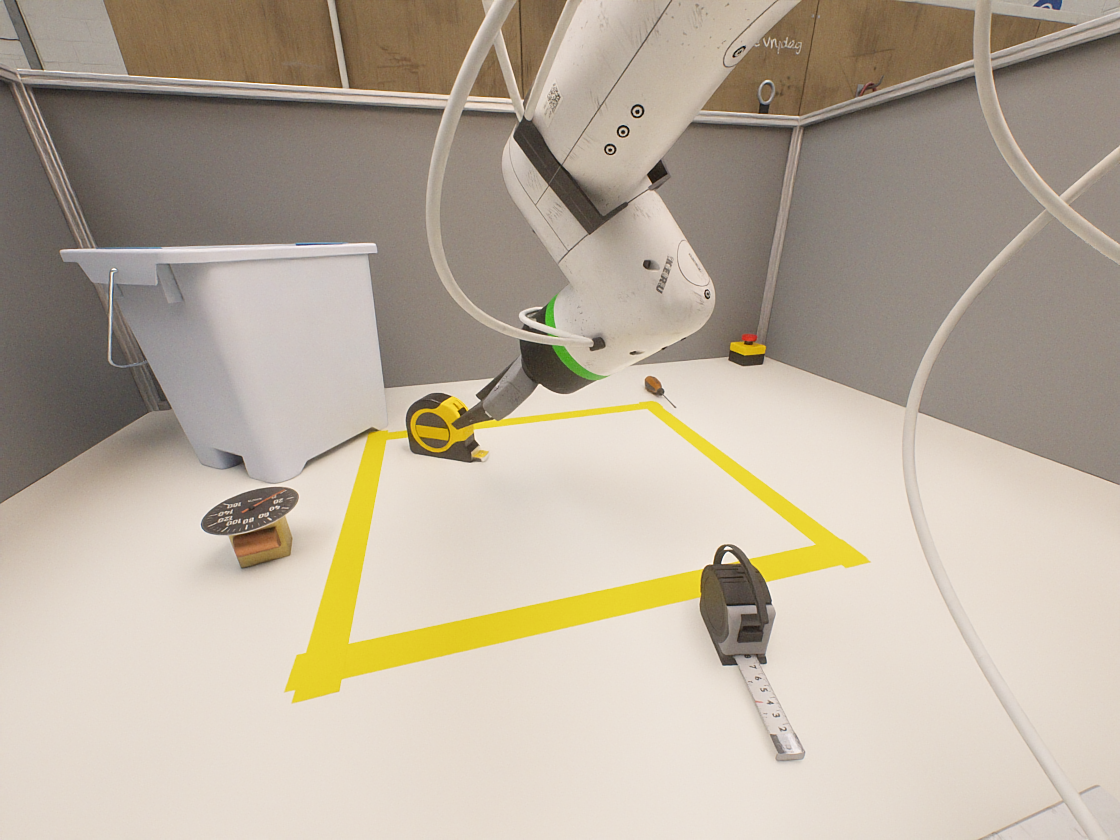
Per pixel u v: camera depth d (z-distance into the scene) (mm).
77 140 765
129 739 324
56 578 479
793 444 758
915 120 830
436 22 1384
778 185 1133
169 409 951
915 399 271
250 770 304
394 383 1073
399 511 588
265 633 409
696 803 283
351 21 1333
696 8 206
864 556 495
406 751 314
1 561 506
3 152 685
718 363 1234
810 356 1135
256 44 1301
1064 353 666
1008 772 297
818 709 337
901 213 874
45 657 388
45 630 415
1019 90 682
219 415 629
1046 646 386
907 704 340
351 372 744
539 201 344
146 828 274
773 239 1187
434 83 1443
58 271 759
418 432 718
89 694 356
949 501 593
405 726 330
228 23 1269
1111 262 609
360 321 743
